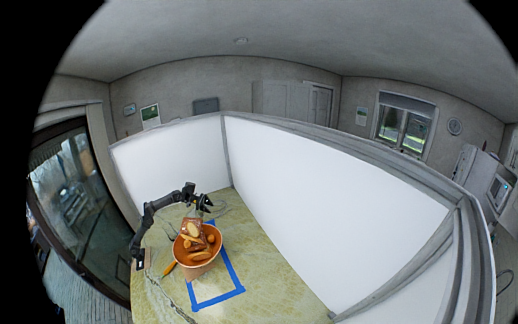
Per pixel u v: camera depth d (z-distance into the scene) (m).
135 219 1.237
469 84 0.442
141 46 0.415
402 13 0.244
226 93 1.759
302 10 0.525
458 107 1.010
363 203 0.281
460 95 0.825
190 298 0.524
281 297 0.603
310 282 0.616
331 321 0.488
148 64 0.811
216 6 0.369
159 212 1.025
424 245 0.172
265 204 0.778
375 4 0.277
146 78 0.952
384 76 1.840
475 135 0.895
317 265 0.514
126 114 0.980
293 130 0.353
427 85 1.289
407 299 0.137
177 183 1.077
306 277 0.635
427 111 1.528
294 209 0.532
